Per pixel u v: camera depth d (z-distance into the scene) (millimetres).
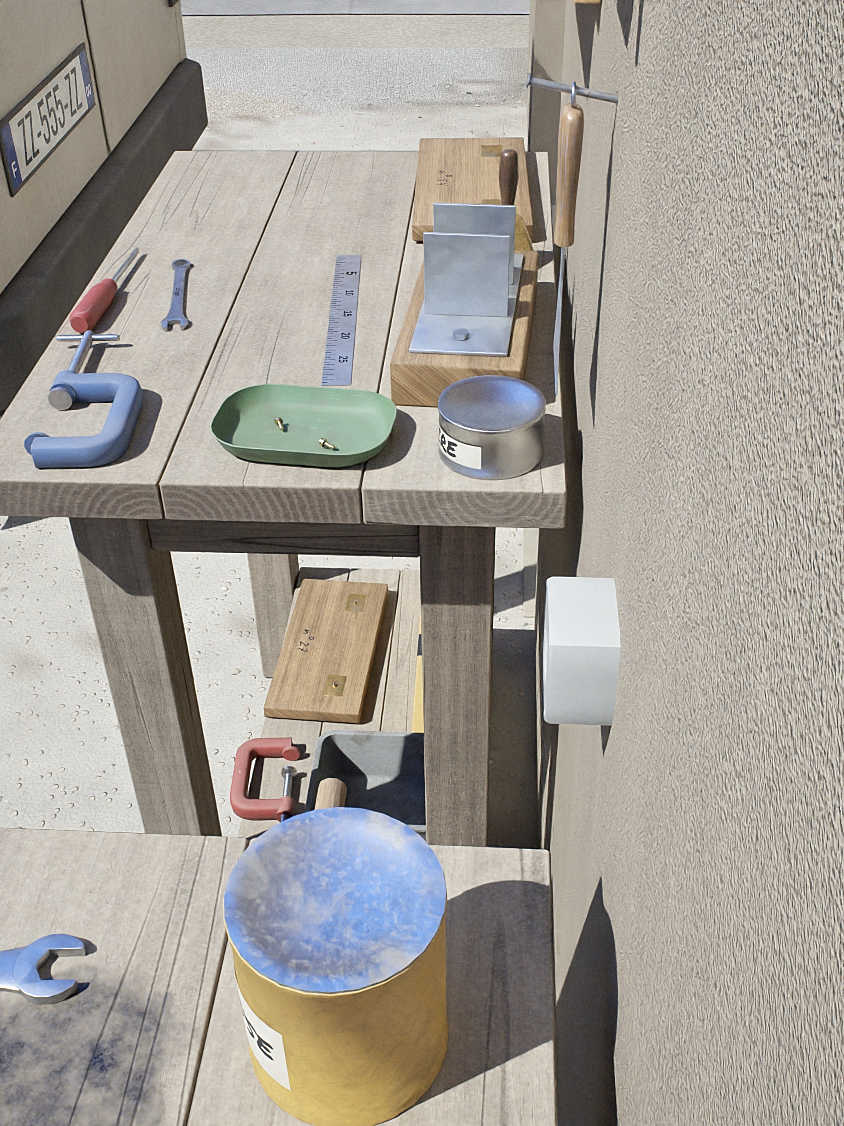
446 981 669
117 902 715
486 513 1026
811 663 279
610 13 881
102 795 1916
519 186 1487
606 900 747
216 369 1185
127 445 1066
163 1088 623
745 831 347
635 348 662
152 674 1252
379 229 1451
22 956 678
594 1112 791
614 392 778
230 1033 647
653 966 530
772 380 327
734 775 364
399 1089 597
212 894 718
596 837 827
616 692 718
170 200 1539
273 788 1654
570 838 1091
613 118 835
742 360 368
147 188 2908
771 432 326
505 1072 626
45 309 2278
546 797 1575
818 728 272
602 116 932
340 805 1104
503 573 2342
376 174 1597
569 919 1078
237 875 581
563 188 834
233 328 1254
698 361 450
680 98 514
